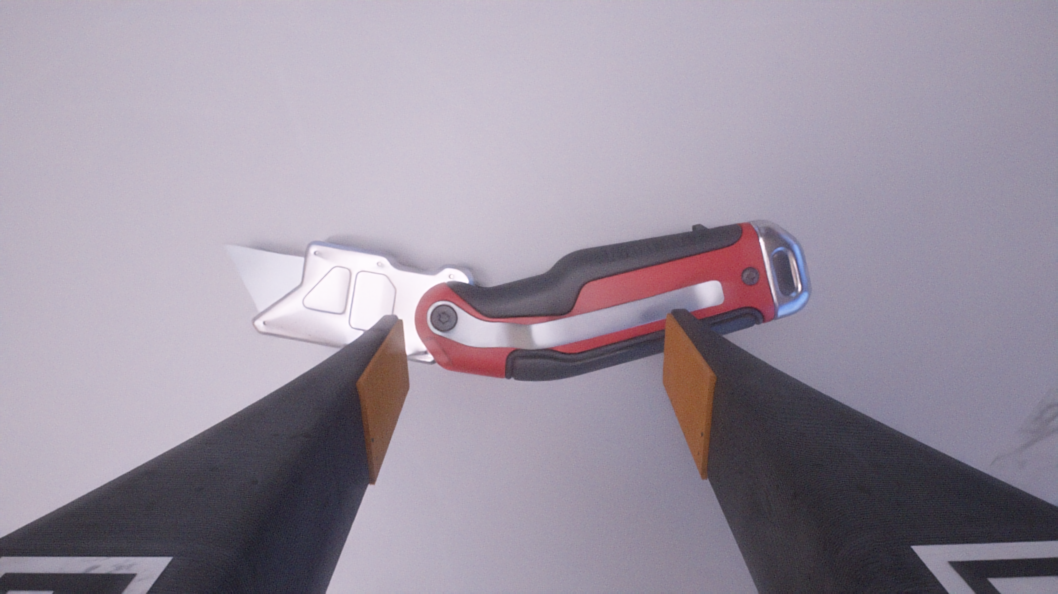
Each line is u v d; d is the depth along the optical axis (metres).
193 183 0.184
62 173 0.185
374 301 0.172
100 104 0.183
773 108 0.180
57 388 0.189
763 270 0.164
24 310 0.188
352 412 0.101
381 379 0.116
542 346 0.158
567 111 0.181
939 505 0.065
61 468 0.190
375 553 0.190
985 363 0.183
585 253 0.165
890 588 0.056
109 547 0.062
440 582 0.190
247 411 0.091
